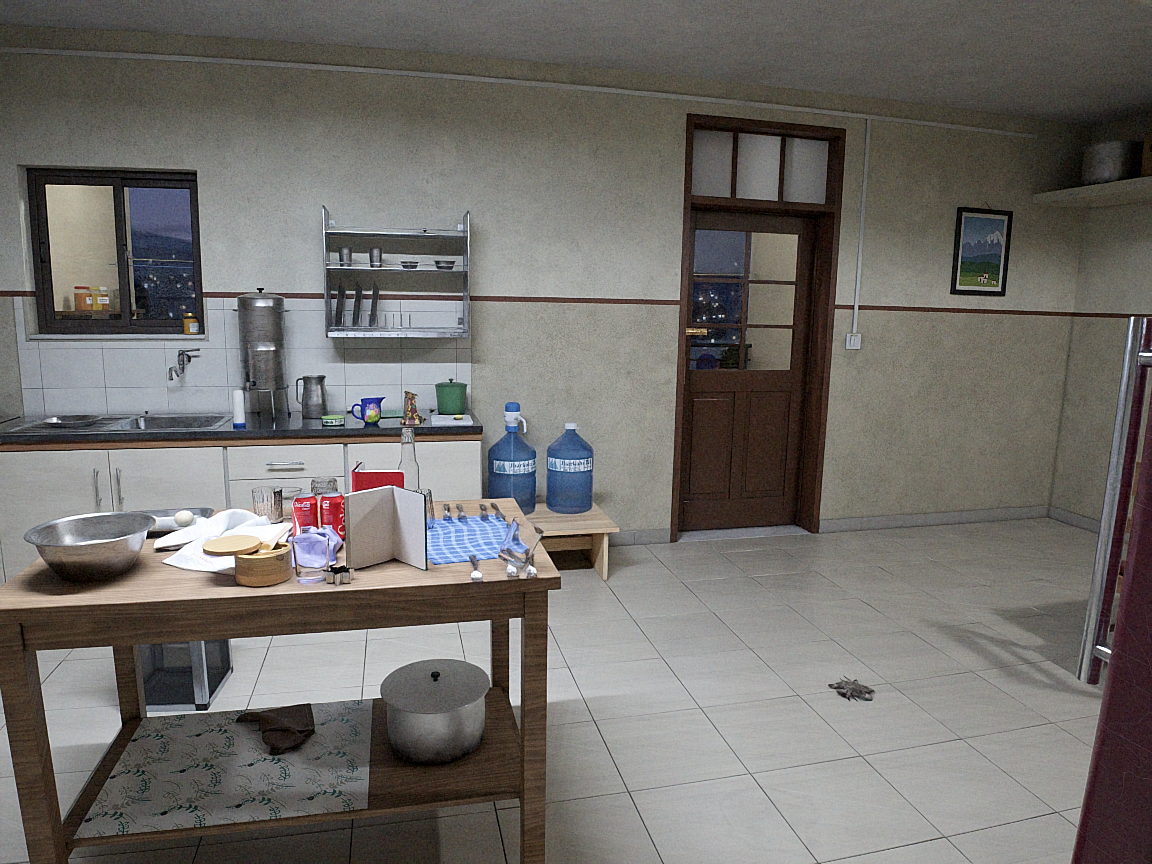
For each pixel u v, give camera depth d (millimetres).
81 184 3617
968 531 4914
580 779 2257
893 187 4548
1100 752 335
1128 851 319
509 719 2154
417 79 3804
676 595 3746
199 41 3535
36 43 3368
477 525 2028
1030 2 2940
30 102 3405
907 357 4776
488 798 1808
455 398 3906
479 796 1805
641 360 4351
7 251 3490
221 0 3111
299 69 3664
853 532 4861
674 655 3095
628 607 3586
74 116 3461
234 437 3348
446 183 3927
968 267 4762
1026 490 5198
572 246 4143
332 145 3762
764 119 4279
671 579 3968
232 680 2795
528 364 4197
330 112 3733
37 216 3586
